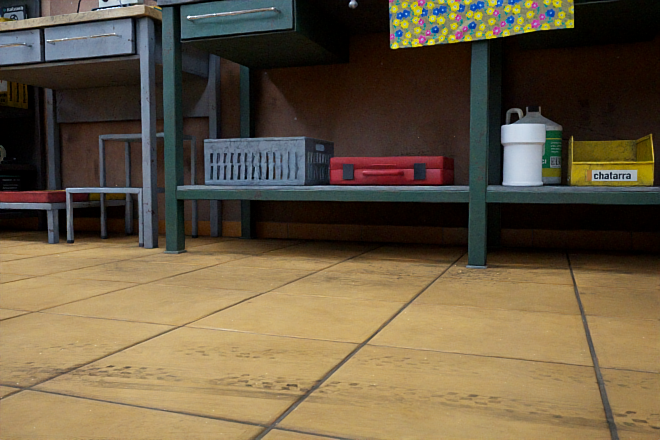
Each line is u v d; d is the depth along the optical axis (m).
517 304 1.245
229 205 2.734
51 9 3.023
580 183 1.714
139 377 0.786
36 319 1.115
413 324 1.073
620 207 2.173
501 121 2.231
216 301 1.279
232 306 1.228
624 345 0.936
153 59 2.241
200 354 0.890
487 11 1.673
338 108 2.524
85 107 2.948
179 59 2.090
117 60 2.269
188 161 2.796
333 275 1.624
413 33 1.750
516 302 1.265
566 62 2.207
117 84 2.837
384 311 1.180
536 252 2.135
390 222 2.475
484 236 1.733
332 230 2.558
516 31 1.635
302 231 2.607
